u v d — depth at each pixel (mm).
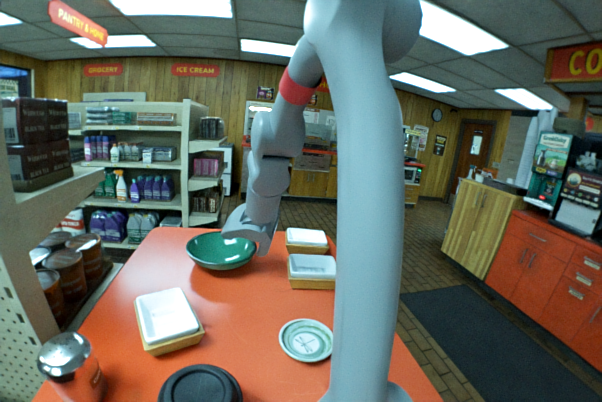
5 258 220
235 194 4174
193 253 578
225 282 542
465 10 1316
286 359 363
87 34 1620
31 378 300
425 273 2302
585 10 817
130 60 3445
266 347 382
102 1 1532
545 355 1193
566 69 1254
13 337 266
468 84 3044
